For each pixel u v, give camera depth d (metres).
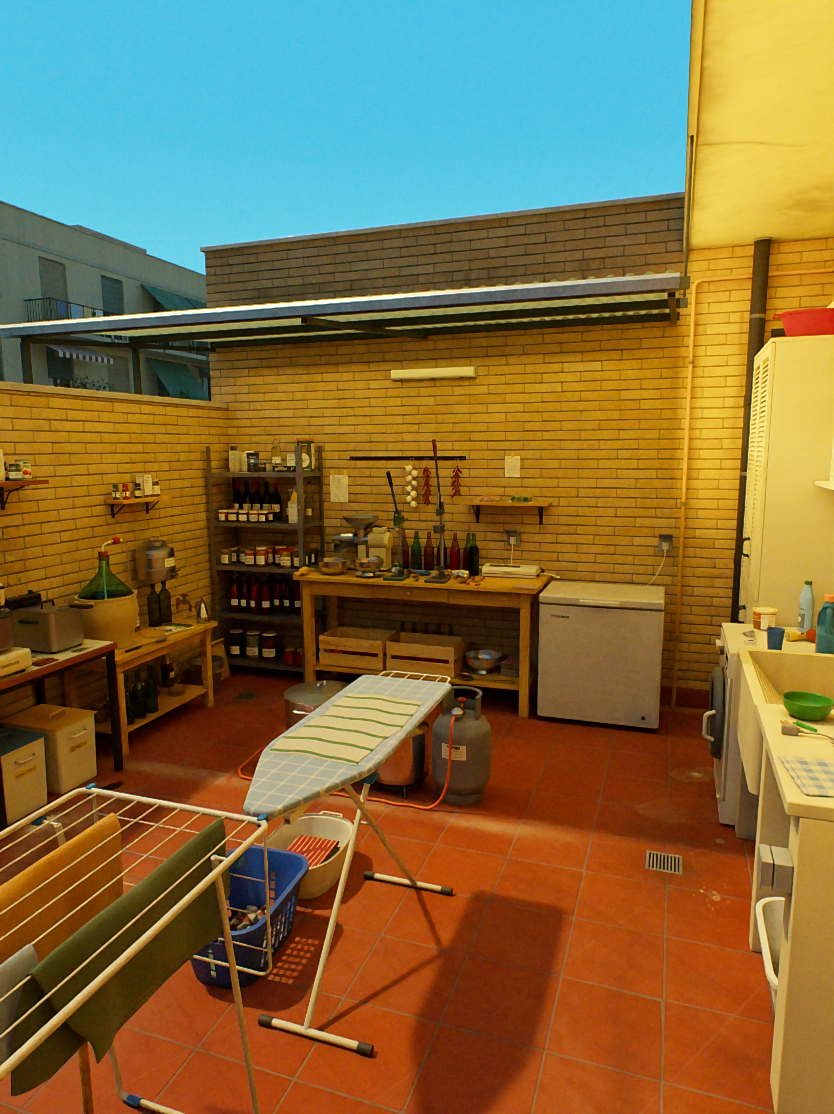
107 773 4.065
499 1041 2.211
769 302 4.496
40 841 3.362
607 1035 2.231
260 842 3.340
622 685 4.566
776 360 3.625
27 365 4.118
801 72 2.434
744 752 2.803
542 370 5.008
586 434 4.975
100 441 4.601
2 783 3.358
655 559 4.951
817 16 2.117
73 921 1.648
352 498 5.624
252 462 5.565
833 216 3.970
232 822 3.524
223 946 2.370
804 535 3.702
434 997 2.390
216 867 1.621
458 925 2.750
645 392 4.811
